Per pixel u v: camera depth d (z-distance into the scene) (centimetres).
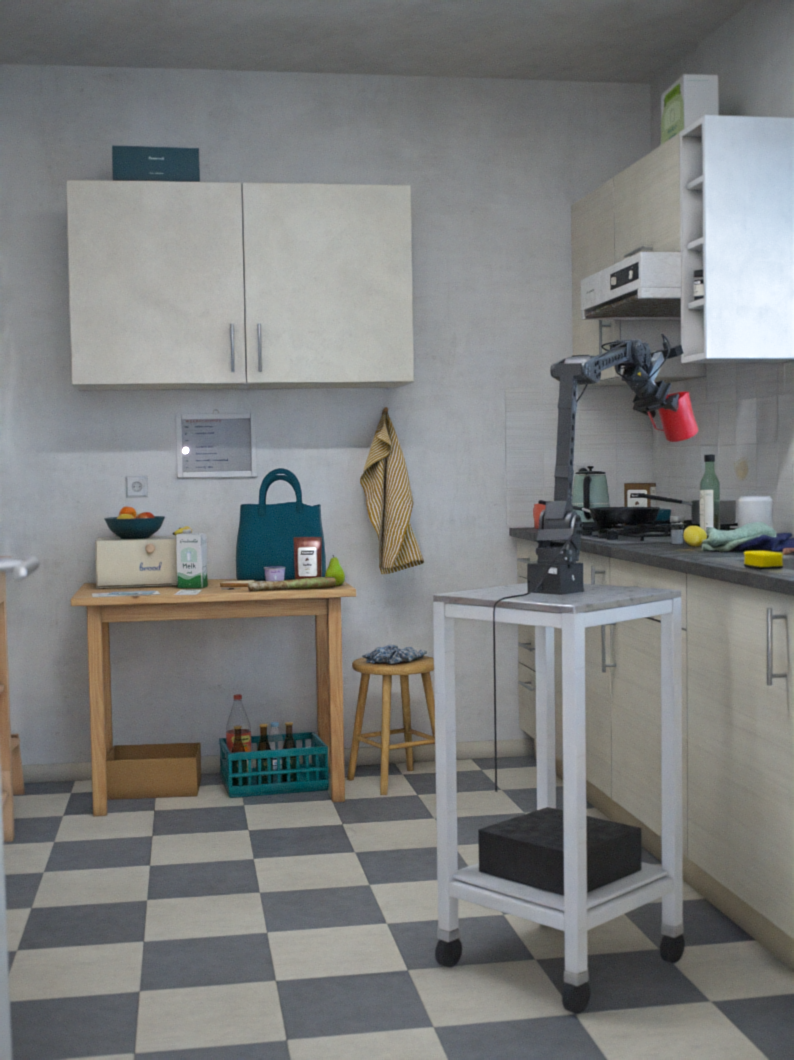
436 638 289.8
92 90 466.0
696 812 325.4
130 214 436.9
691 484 468.5
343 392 486.3
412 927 319.8
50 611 472.7
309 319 448.5
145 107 469.4
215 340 443.6
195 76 471.7
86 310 436.1
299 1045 255.4
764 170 369.5
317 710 482.0
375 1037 258.5
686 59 463.6
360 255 450.3
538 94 492.9
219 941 312.5
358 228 449.7
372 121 483.1
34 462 469.2
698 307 381.3
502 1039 256.5
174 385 450.7
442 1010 270.7
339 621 437.0
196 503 479.4
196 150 445.5
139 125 469.3
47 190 465.2
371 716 494.1
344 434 487.1
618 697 382.6
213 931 319.4
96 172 467.7
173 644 480.6
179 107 471.3
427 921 323.9
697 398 460.9
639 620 363.2
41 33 428.8
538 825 295.5
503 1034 258.7
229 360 444.7
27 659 472.2
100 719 425.6
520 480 498.4
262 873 364.5
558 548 292.2
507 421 496.4
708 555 338.1
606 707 393.9
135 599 420.8
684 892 341.8
